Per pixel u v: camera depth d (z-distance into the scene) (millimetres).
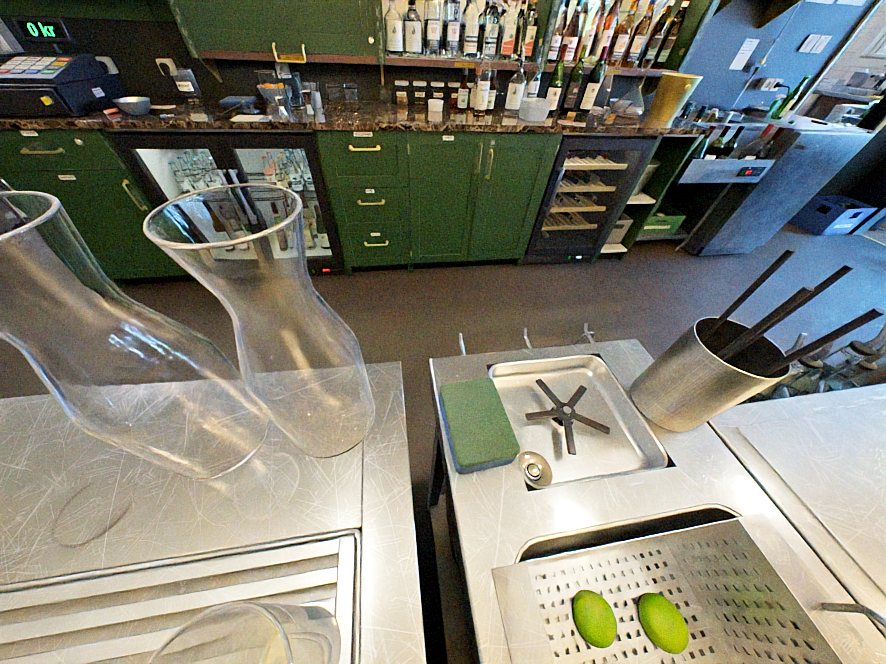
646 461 341
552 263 2229
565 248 2095
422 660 207
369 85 1690
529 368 413
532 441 354
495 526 265
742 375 254
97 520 255
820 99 4353
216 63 1528
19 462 285
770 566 251
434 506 943
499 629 219
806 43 1840
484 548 253
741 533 272
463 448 282
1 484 271
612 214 1938
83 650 203
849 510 283
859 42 3944
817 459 317
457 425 298
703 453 320
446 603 783
